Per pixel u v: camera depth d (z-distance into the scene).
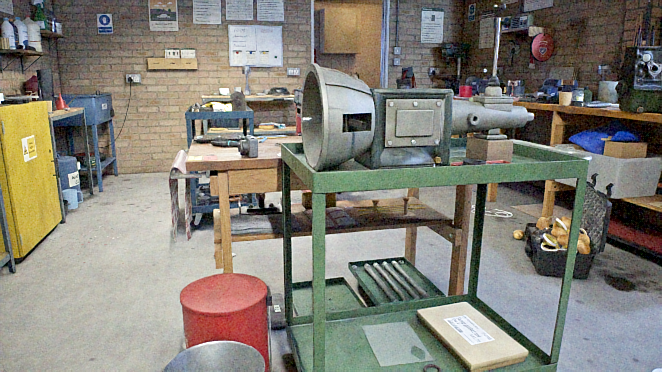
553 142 3.052
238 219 1.804
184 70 4.849
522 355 1.404
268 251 2.726
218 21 4.813
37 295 2.119
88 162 3.981
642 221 3.277
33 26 3.481
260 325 1.395
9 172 2.358
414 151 1.243
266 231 1.713
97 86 4.659
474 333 1.514
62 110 3.472
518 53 4.535
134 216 3.399
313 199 1.018
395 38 5.368
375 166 1.217
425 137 1.235
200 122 5.020
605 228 2.236
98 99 4.094
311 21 5.070
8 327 1.828
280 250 2.743
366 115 1.209
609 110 2.517
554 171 1.169
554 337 1.320
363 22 7.528
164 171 5.041
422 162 1.257
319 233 1.042
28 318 1.907
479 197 1.706
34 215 2.665
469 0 5.366
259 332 1.394
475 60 5.338
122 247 2.764
